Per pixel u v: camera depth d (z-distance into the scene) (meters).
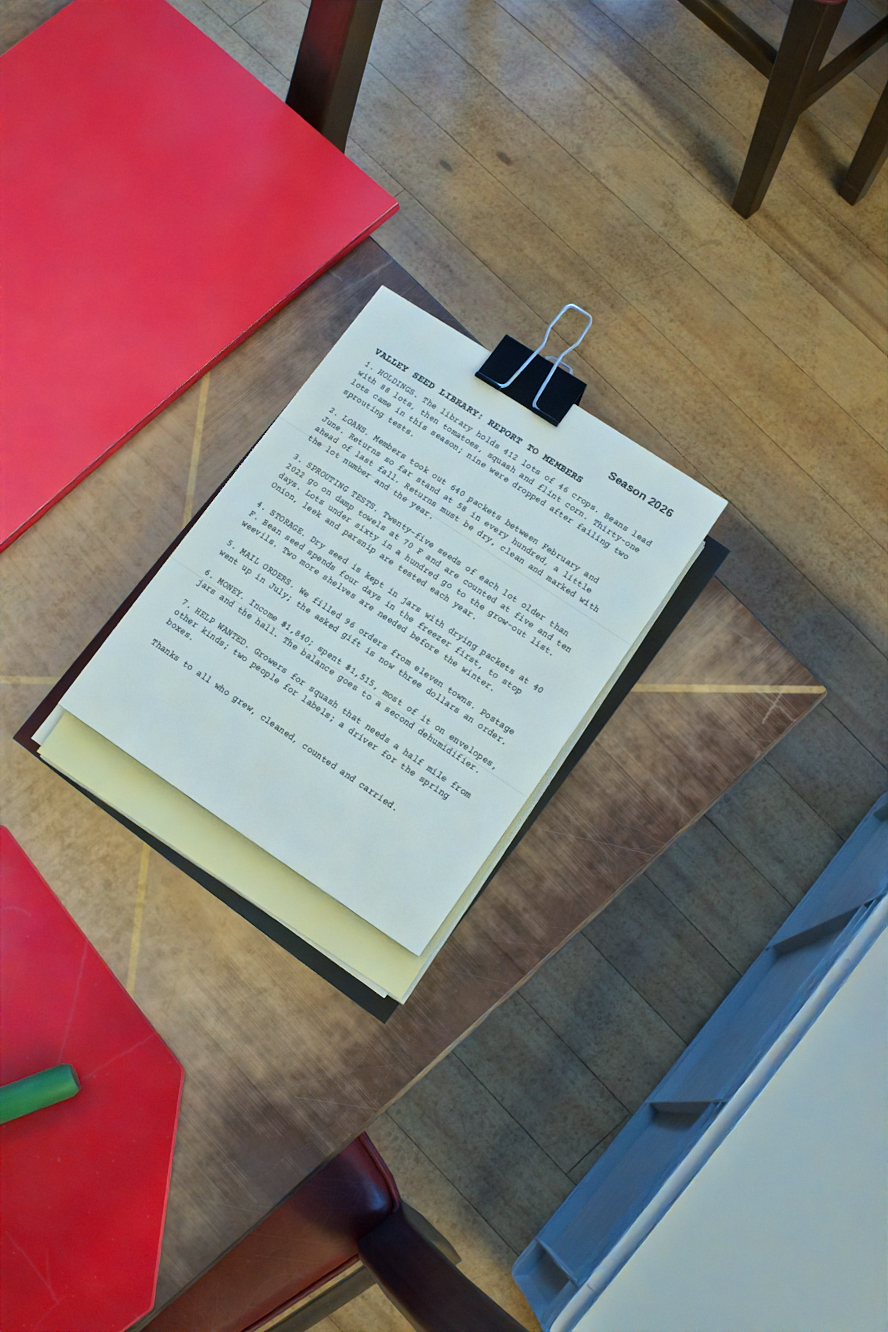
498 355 0.847
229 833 0.784
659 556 0.820
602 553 0.819
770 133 1.589
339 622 0.808
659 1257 1.060
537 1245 1.417
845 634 1.622
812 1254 1.061
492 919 0.795
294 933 0.786
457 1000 0.785
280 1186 0.759
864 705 1.602
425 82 1.790
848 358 1.705
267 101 0.911
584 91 1.790
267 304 0.875
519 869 0.802
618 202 1.751
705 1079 1.350
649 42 1.811
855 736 1.594
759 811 1.572
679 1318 1.049
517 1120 1.490
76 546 0.845
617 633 0.808
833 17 1.408
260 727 0.793
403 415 0.838
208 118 0.908
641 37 1.812
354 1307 1.441
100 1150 0.760
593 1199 1.408
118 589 0.838
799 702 0.827
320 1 0.852
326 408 0.839
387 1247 0.949
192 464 0.858
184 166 0.899
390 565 0.816
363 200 0.894
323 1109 0.770
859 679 1.609
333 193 0.895
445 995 0.785
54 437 0.853
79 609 0.835
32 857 0.800
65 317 0.872
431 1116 1.490
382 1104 0.771
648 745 0.820
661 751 0.819
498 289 1.720
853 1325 1.048
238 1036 0.778
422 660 0.803
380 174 1.757
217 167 0.899
